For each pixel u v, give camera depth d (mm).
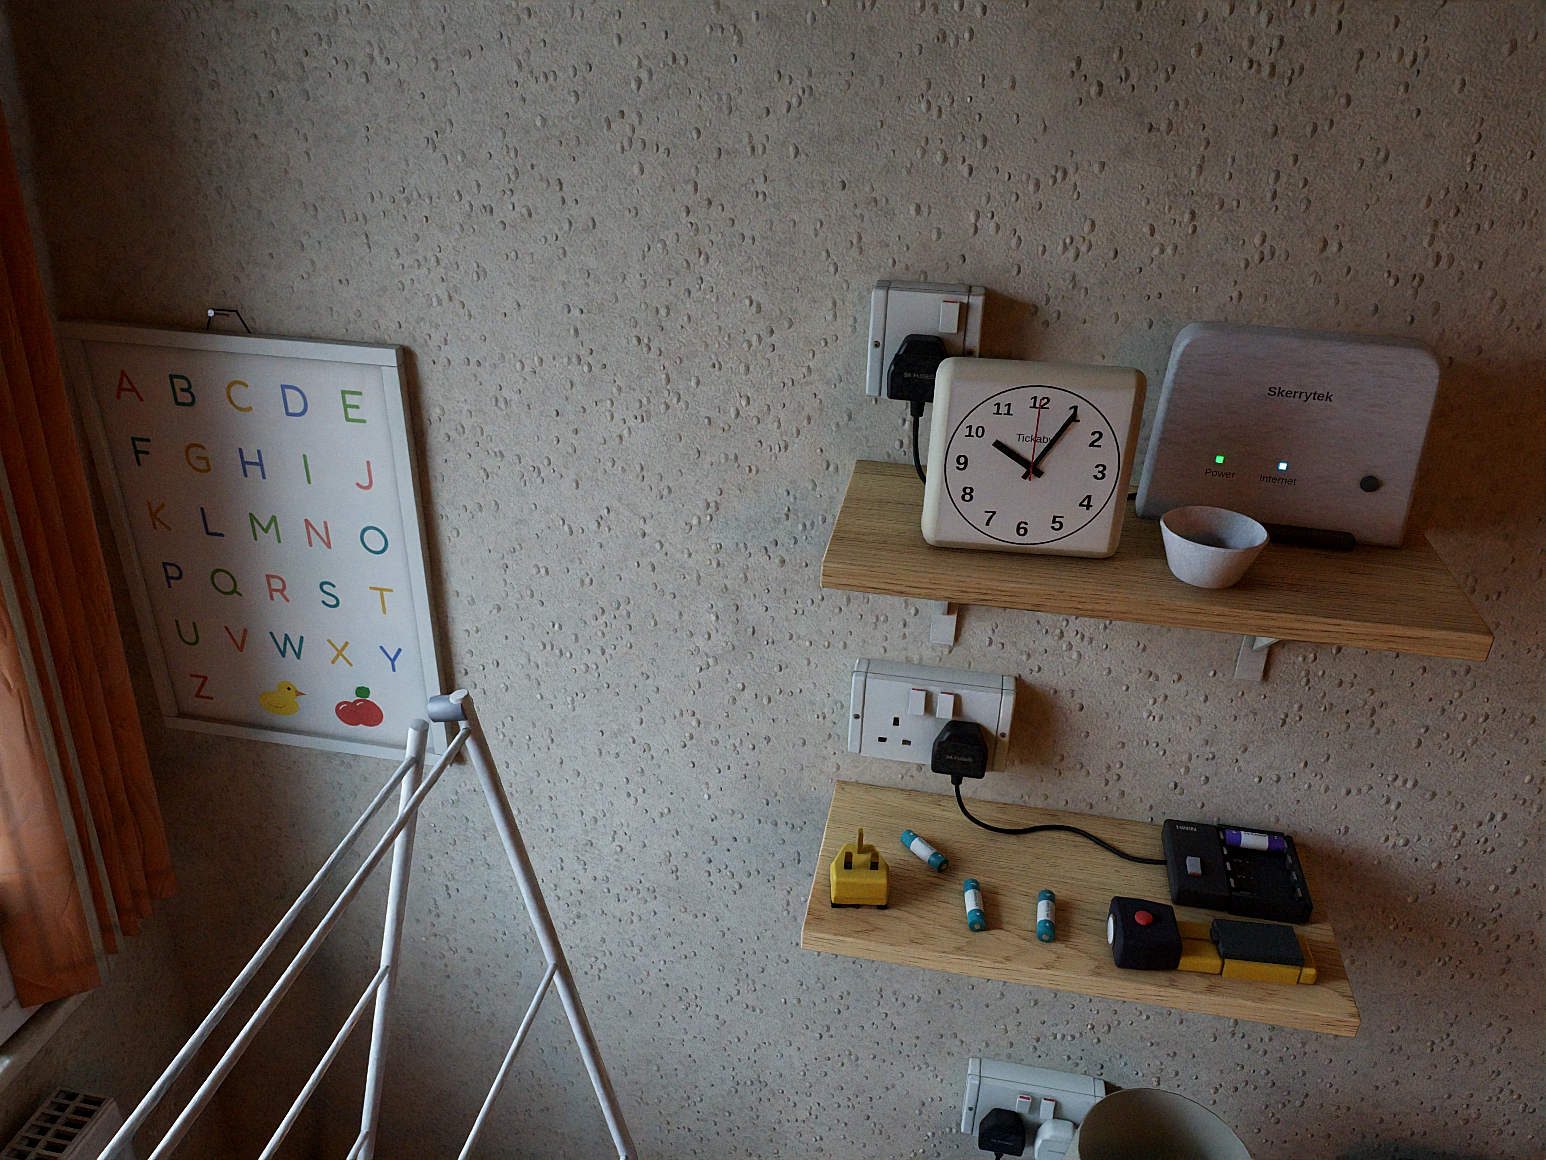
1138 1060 1255
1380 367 810
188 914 1444
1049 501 817
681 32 870
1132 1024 1233
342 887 1369
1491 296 848
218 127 972
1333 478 852
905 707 1066
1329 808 1068
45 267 1064
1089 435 791
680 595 1096
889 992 1279
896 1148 1394
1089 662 1047
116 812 1217
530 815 1260
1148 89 829
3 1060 1153
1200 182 850
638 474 1046
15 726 1056
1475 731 1006
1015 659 1059
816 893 1018
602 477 1054
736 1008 1336
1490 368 870
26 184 1030
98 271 1056
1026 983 956
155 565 1190
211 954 1471
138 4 938
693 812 1214
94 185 1018
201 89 960
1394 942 1122
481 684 1190
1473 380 876
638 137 911
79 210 1031
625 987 1355
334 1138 1603
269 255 1017
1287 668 1013
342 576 1151
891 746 1088
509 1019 1420
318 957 1435
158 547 1178
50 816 1106
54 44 966
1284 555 854
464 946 1375
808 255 928
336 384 1053
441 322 1015
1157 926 948
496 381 1031
